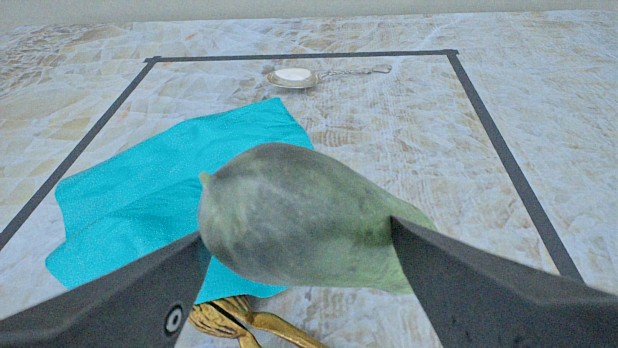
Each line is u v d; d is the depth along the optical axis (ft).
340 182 0.261
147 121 1.127
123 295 0.182
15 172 0.979
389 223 0.321
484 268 0.183
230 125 0.967
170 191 0.775
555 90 1.123
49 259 0.649
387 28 1.560
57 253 0.647
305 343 0.556
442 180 0.862
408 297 0.650
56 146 1.057
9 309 0.678
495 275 0.173
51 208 0.869
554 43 1.362
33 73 1.432
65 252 0.631
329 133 1.026
